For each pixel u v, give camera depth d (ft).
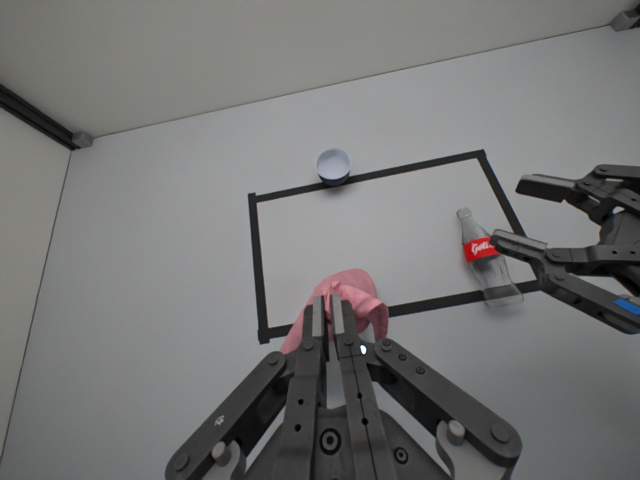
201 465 0.284
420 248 1.455
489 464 0.257
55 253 1.728
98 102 1.793
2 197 1.544
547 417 1.130
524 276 1.341
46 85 1.625
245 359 1.358
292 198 1.663
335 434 0.288
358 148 1.738
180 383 1.354
